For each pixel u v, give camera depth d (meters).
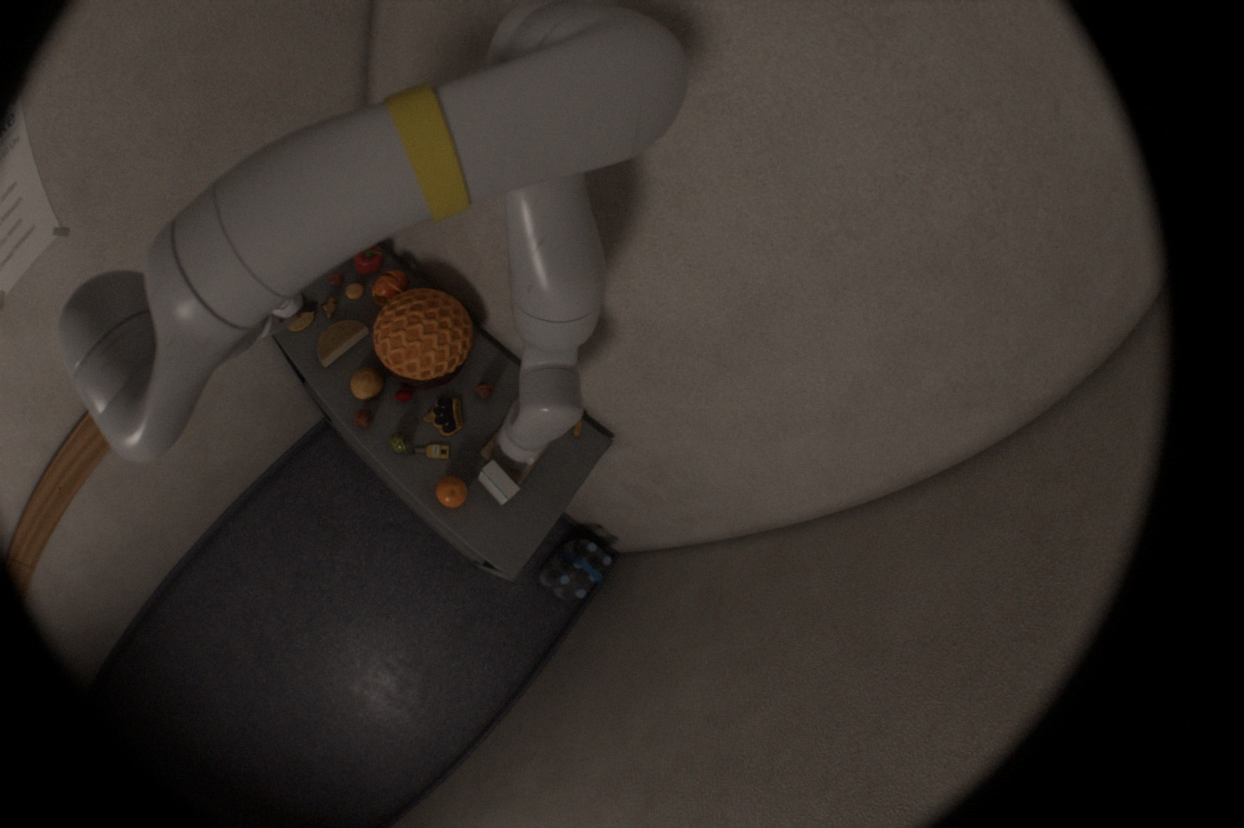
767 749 0.256
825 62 0.237
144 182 0.289
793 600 0.506
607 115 0.147
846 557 0.469
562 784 0.428
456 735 0.823
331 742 0.607
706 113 0.350
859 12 0.177
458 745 0.794
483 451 0.721
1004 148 0.144
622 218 0.507
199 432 0.702
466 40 0.437
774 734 0.275
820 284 0.389
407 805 0.502
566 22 0.127
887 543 0.402
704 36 0.291
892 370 0.376
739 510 0.765
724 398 0.597
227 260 0.097
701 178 0.405
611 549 1.440
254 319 0.124
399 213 0.135
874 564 0.398
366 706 0.782
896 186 0.265
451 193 0.139
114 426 0.074
